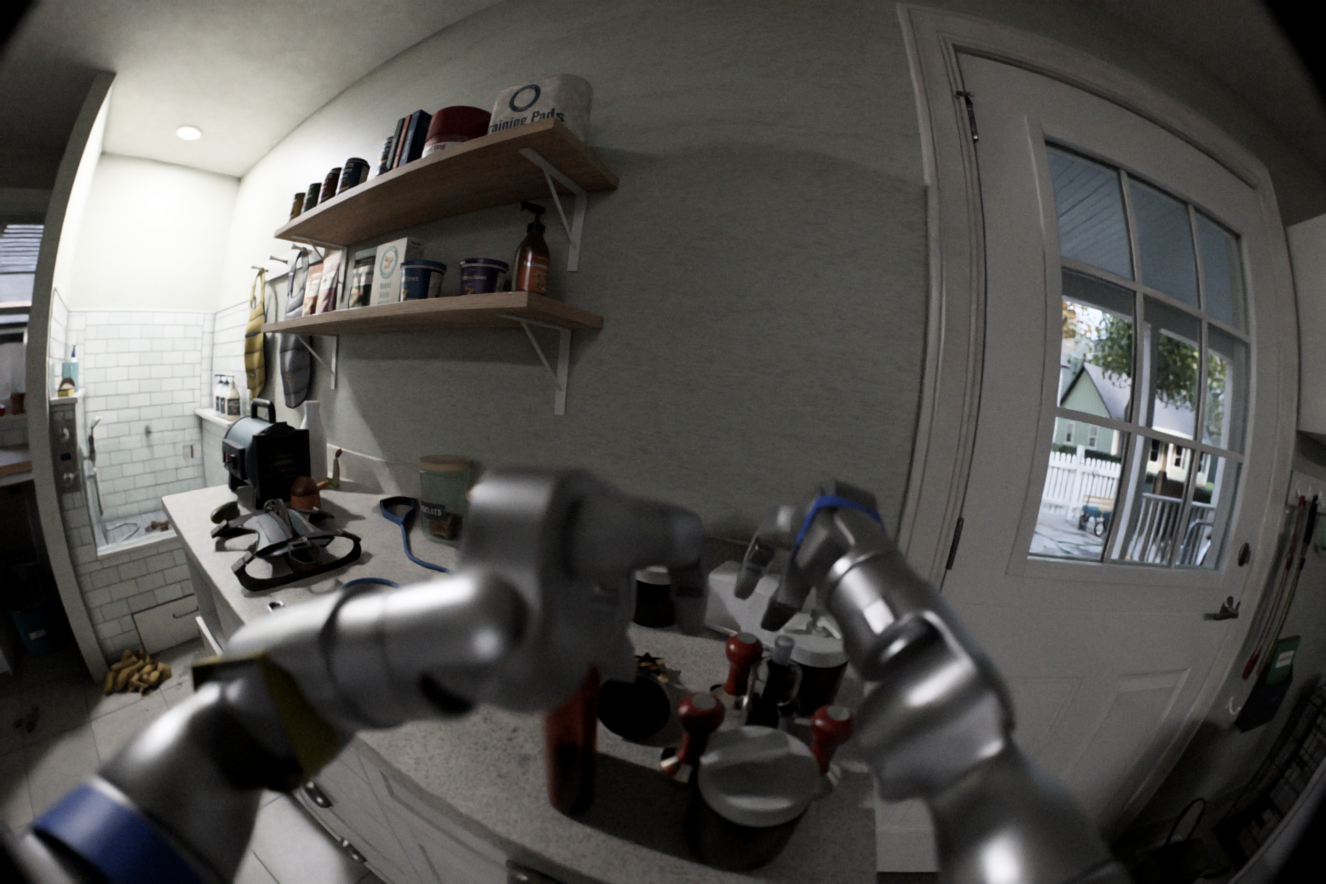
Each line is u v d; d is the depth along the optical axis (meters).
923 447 0.619
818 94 0.608
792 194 0.660
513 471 0.170
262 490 0.753
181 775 0.056
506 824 0.255
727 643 0.438
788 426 0.715
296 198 0.856
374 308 0.697
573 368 0.841
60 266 0.442
